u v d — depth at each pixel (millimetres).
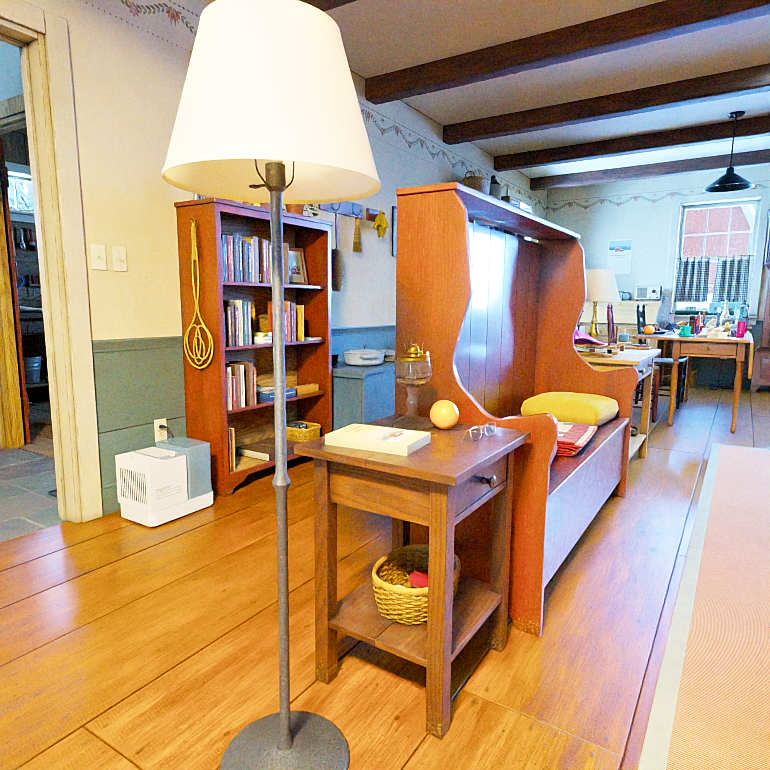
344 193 1210
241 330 2935
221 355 2784
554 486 1780
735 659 1605
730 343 4764
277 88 882
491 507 1737
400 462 1257
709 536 2446
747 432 4481
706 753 1272
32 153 2346
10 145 5474
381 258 4453
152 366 2790
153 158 2705
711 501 2881
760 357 6513
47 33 2256
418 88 3879
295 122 883
